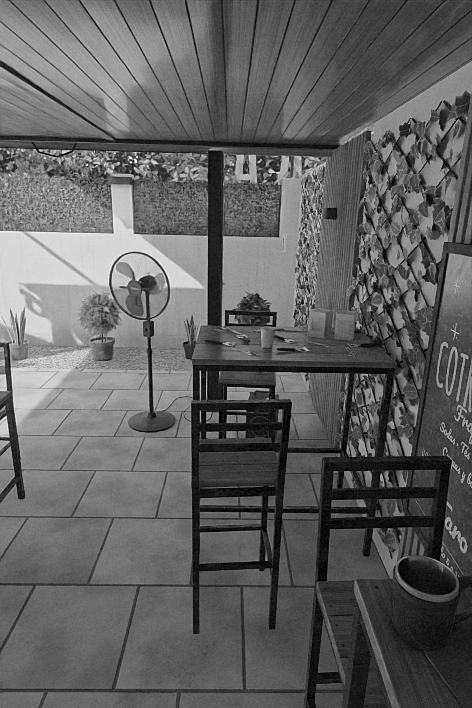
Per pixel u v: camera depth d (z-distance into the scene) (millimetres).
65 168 5785
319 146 3447
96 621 1969
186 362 5413
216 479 1746
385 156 2421
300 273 5018
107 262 5632
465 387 1449
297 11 1215
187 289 5746
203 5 1193
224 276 5703
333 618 1155
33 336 5906
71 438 3542
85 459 3248
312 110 2343
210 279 3745
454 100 1679
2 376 4817
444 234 1737
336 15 1233
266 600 2097
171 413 4026
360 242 2777
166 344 5962
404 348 2110
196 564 1812
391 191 2237
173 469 3148
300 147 3447
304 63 1626
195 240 5565
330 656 1838
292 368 2060
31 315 5821
